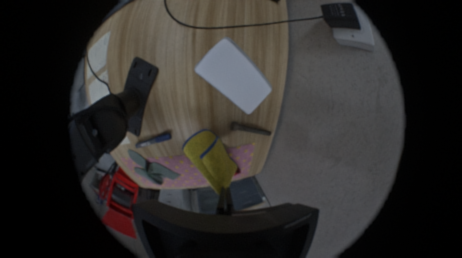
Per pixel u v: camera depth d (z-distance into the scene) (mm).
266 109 261
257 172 437
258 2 102
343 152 107
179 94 172
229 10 108
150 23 65
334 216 67
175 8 69
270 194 386
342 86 99
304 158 214
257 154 352
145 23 58
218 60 131
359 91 65
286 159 288
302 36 141
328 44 91
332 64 105
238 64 144
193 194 1770
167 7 58
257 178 527
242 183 1705
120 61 71
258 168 417
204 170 126
